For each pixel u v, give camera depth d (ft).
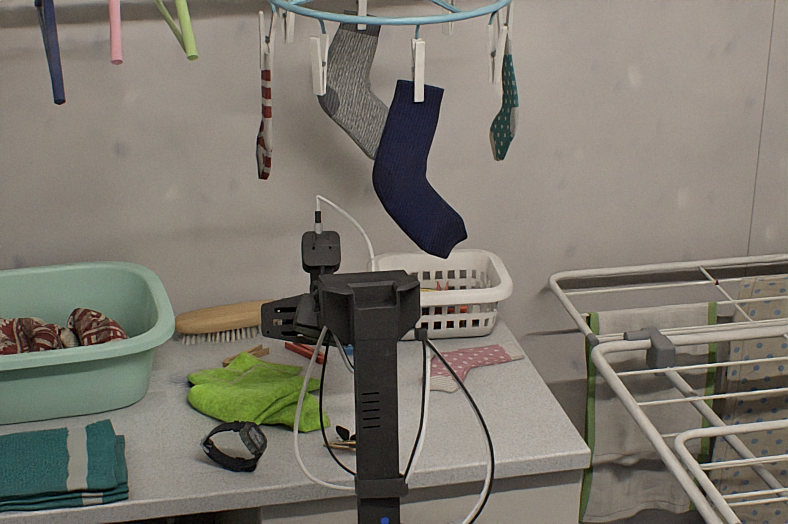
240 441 6.771
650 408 7.998
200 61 7.388
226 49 7.394
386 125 6.186
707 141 8.164
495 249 8.129
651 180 8.179
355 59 7.121
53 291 7.479
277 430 6.858
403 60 7.614
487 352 7.488
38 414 6.868
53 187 7.465
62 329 7.377
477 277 7.919
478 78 7.739
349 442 6.681
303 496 6.503
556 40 7.753
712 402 8.053
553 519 6.920
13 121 7.296
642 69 7.920
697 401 7.548
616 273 8.221
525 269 8.215
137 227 7.640
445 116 7.778
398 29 7.547
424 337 5.269
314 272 6.584
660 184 8.200
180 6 6.028
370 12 7.482
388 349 5.222
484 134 7.863
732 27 7.941
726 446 8.508
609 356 7.848
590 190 8.121
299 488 6.484
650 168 8.150
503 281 7.593
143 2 7.218
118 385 6.923
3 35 7.130
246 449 6.712
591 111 7.947
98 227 7.594
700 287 8.503
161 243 7.700
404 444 6.767
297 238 7.854
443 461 6.647
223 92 7.473
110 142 7.442
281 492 6.472
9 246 7.529
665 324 7.842
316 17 6.104
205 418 6.941
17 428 6.838
